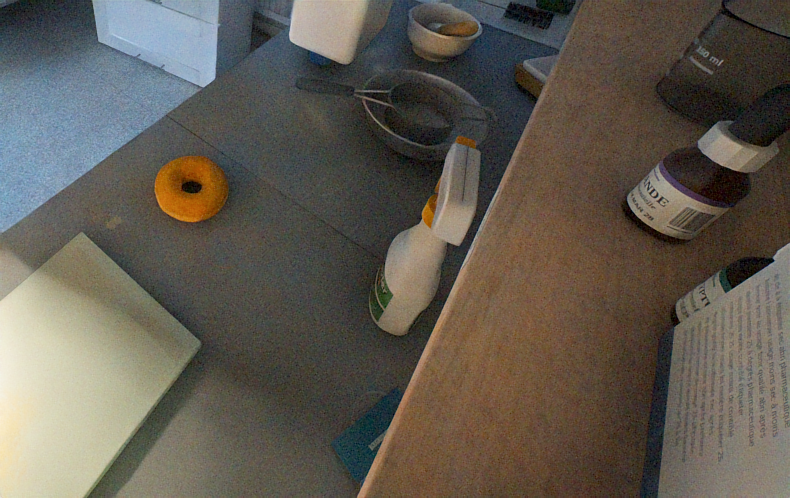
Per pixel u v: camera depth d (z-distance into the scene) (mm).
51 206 622
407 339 494
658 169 256
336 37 775
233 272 551
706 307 199
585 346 216
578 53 407
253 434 427
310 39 812
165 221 605
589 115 343
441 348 215
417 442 187
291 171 674
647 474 176
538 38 953
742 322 174
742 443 145
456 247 580
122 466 408
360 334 497
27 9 2766
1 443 407
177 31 2105
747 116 220
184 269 553
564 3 1012
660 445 179
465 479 178
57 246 575
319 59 834
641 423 193
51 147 1889
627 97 360
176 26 2082
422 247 436
